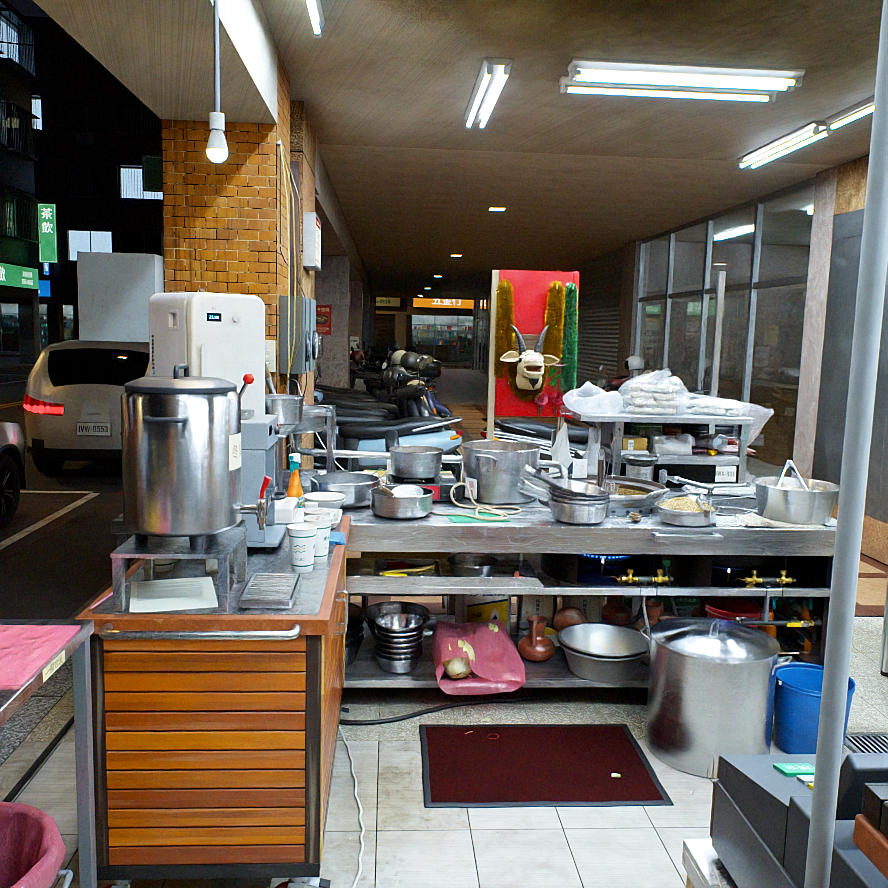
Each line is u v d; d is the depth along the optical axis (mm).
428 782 2982
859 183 6530
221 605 2141
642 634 3328
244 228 4435
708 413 4411
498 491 3782
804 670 3428
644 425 4672
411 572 3586
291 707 2165
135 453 2101
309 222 5458
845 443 777
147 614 2118
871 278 749
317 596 2290
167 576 2435
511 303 4942
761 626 3936
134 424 2093
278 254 4522
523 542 3401
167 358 3499
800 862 963
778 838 1017
